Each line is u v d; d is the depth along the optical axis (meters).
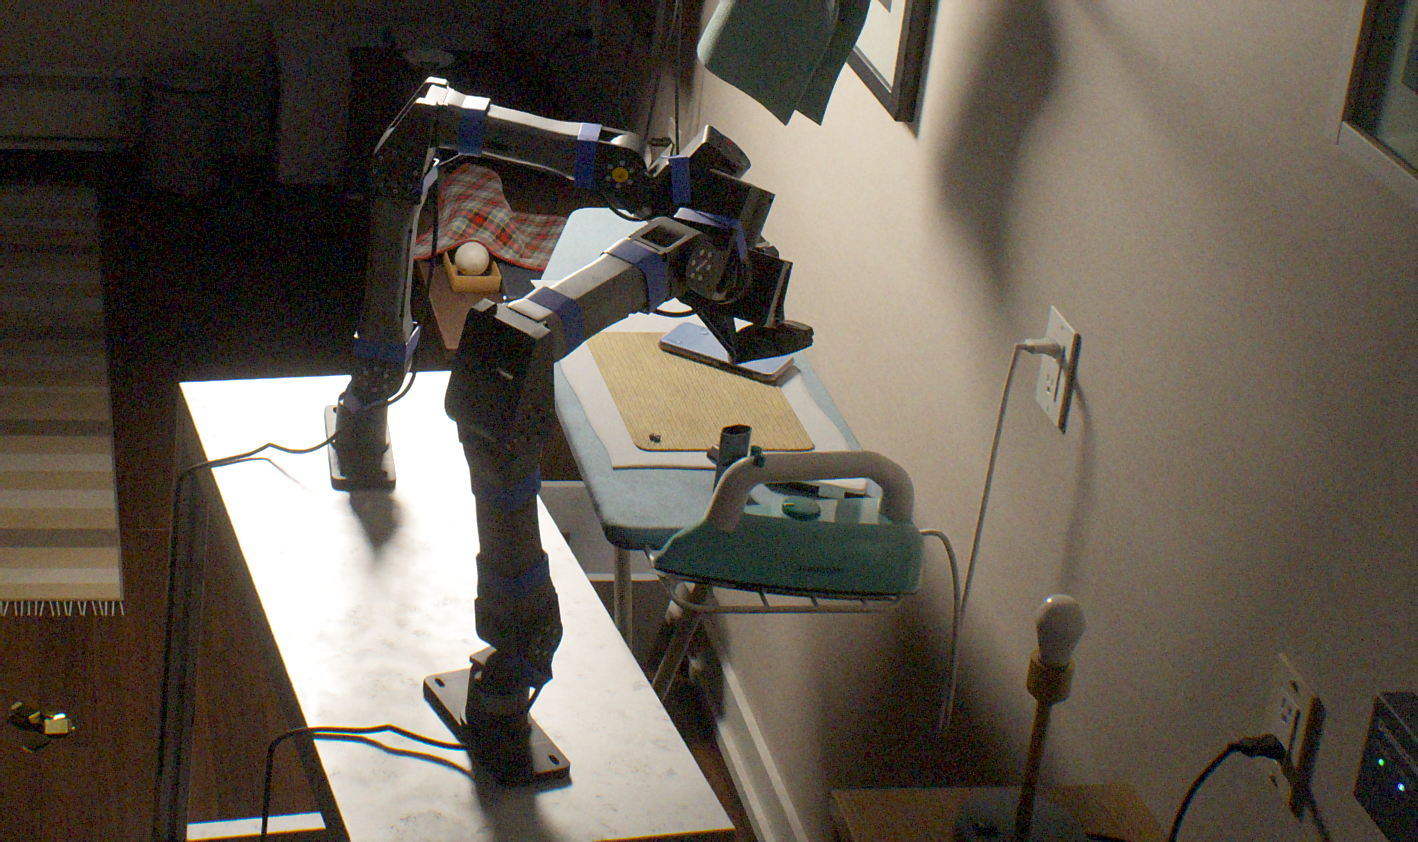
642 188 2.979
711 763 3.997
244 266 5.539
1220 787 2.477
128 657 4.127
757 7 3.243
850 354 3.574
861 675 3.485
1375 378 2.227
